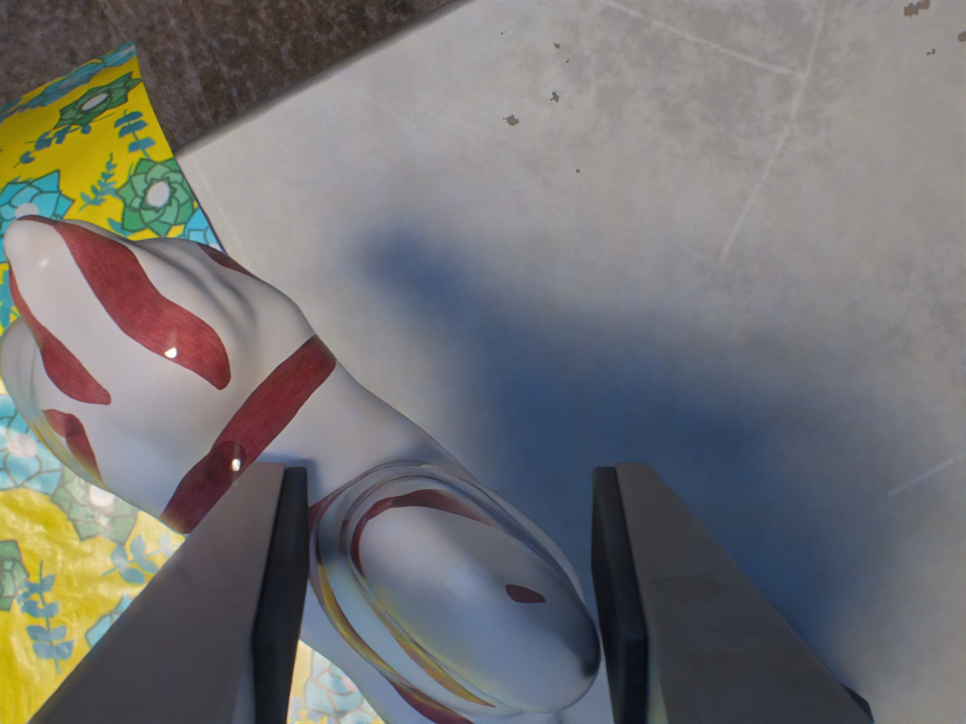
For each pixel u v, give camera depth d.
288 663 0.156
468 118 0.453
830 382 0.452
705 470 0.451
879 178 0.453
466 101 0.453
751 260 0.452
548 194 0.452
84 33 1.254
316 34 1.255
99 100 0.477
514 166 0.452
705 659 0.143
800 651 0.144
